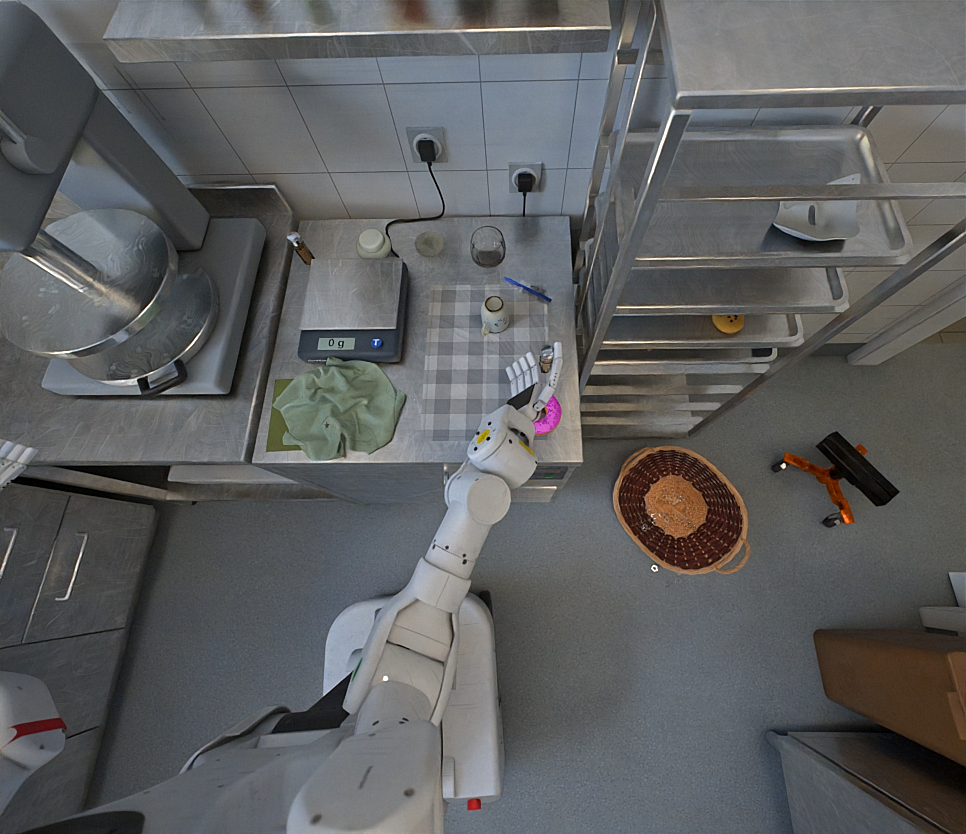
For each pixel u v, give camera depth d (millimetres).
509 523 1743
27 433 949
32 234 651
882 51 472
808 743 1295
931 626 1555
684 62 473
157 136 958
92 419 956
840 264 755
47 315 789
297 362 1014
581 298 1128
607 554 1695
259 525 1762
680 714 1516
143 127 938
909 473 1773
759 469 1792
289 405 945
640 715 1517
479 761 1168
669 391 1335
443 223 1138
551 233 1120
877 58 468
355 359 976
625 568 1677
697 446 1830
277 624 1639
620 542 1709
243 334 1018
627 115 664
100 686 1456
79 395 976
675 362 1135
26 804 1235
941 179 1059
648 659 1574
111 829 312
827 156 843
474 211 1159
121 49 581
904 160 1010
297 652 1606
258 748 553
